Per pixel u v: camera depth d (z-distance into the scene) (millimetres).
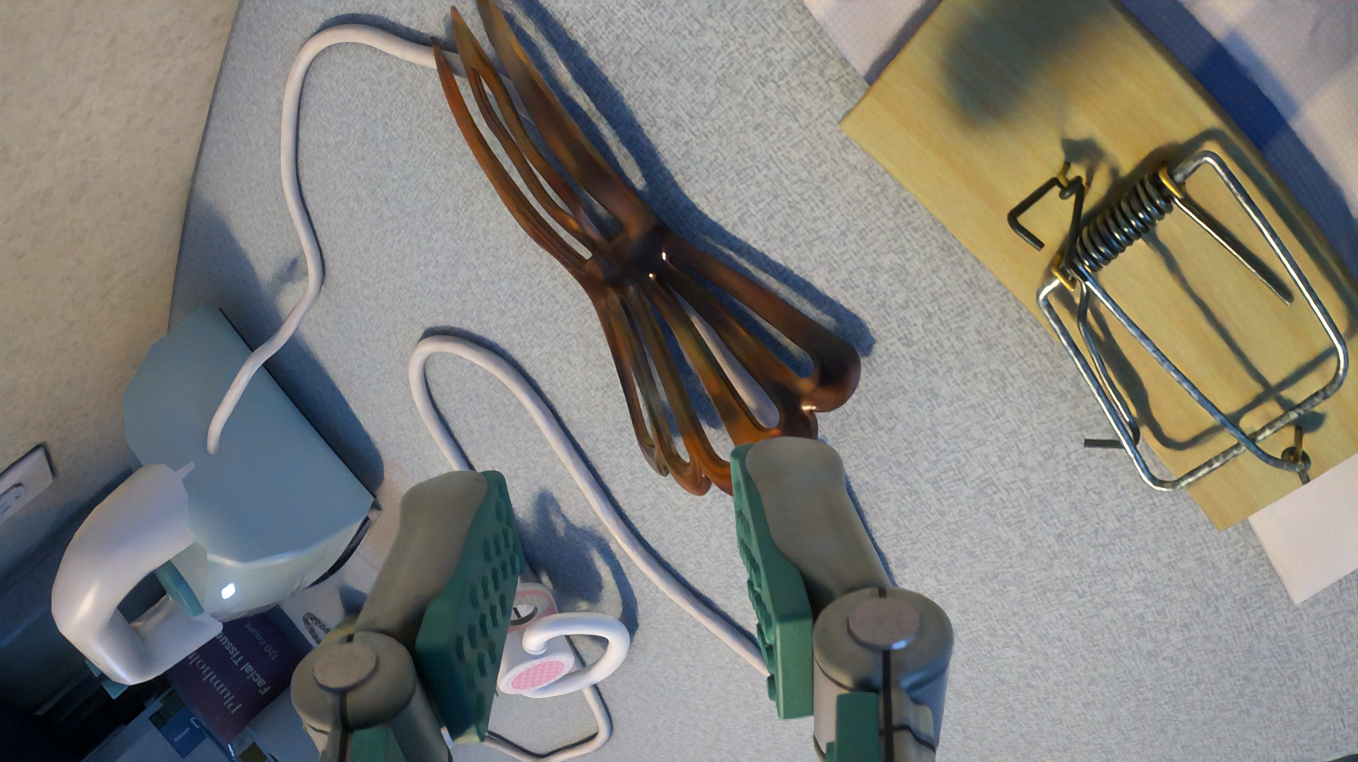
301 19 213
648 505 242
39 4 157
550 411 242
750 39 148
